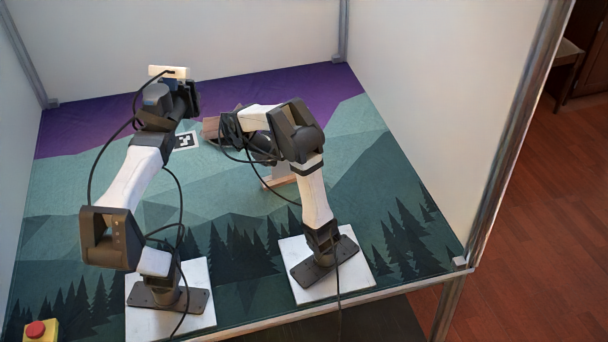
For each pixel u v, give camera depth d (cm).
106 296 131.4
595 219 250.2
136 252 97.5
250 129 128.3
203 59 197.6
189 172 164.9
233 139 138.7
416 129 156.6
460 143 131.3
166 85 111.3
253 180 161.7
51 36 176.5
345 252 137.4
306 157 116.7
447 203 145.5
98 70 189.2
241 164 167.3
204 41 192.7
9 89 161.9
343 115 185.8
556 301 217.3
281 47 203.3
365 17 181.1
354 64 203.5
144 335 121.7
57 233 147.0
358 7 186.2
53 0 168.9
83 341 122.4
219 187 159.6
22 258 140.7
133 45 186.3
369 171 164.0
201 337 123.1
